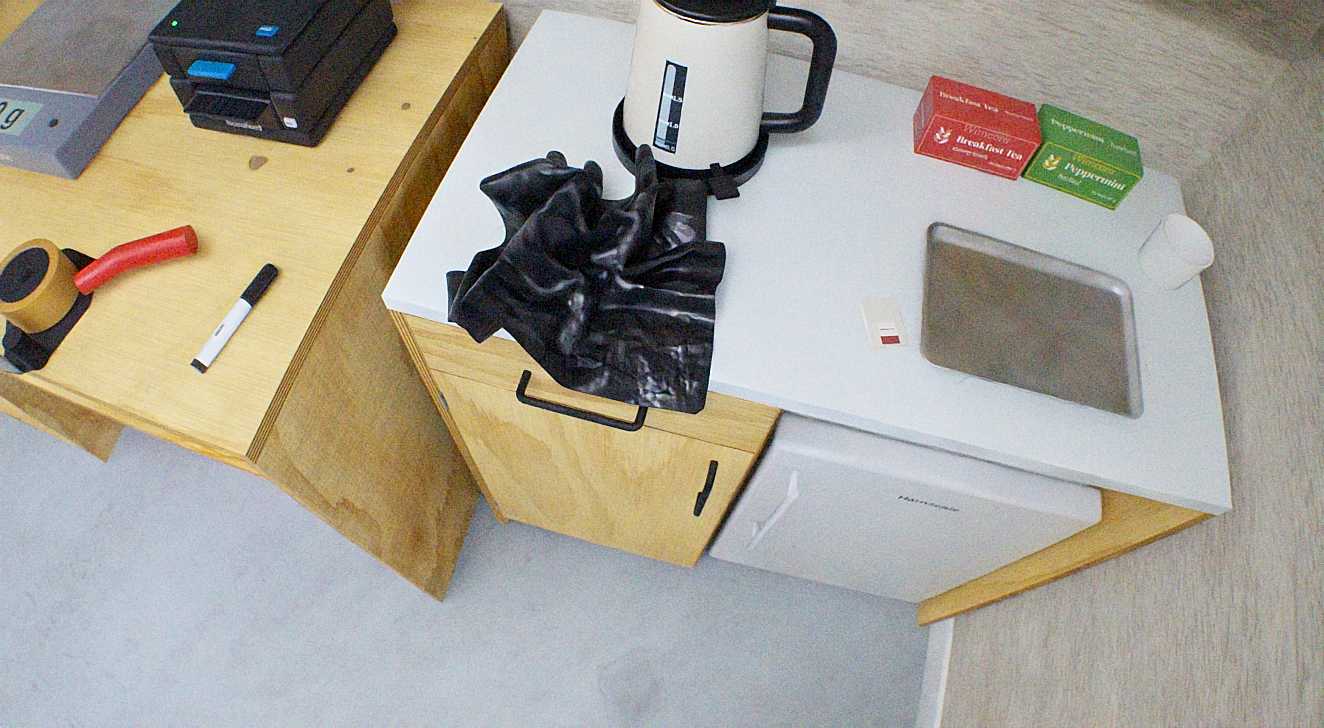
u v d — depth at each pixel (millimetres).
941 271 751
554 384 783
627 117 762
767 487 1006
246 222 741
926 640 1418
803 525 1118
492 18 921
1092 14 729
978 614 1254
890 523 1017
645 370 675
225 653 1319
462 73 882
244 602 1374
